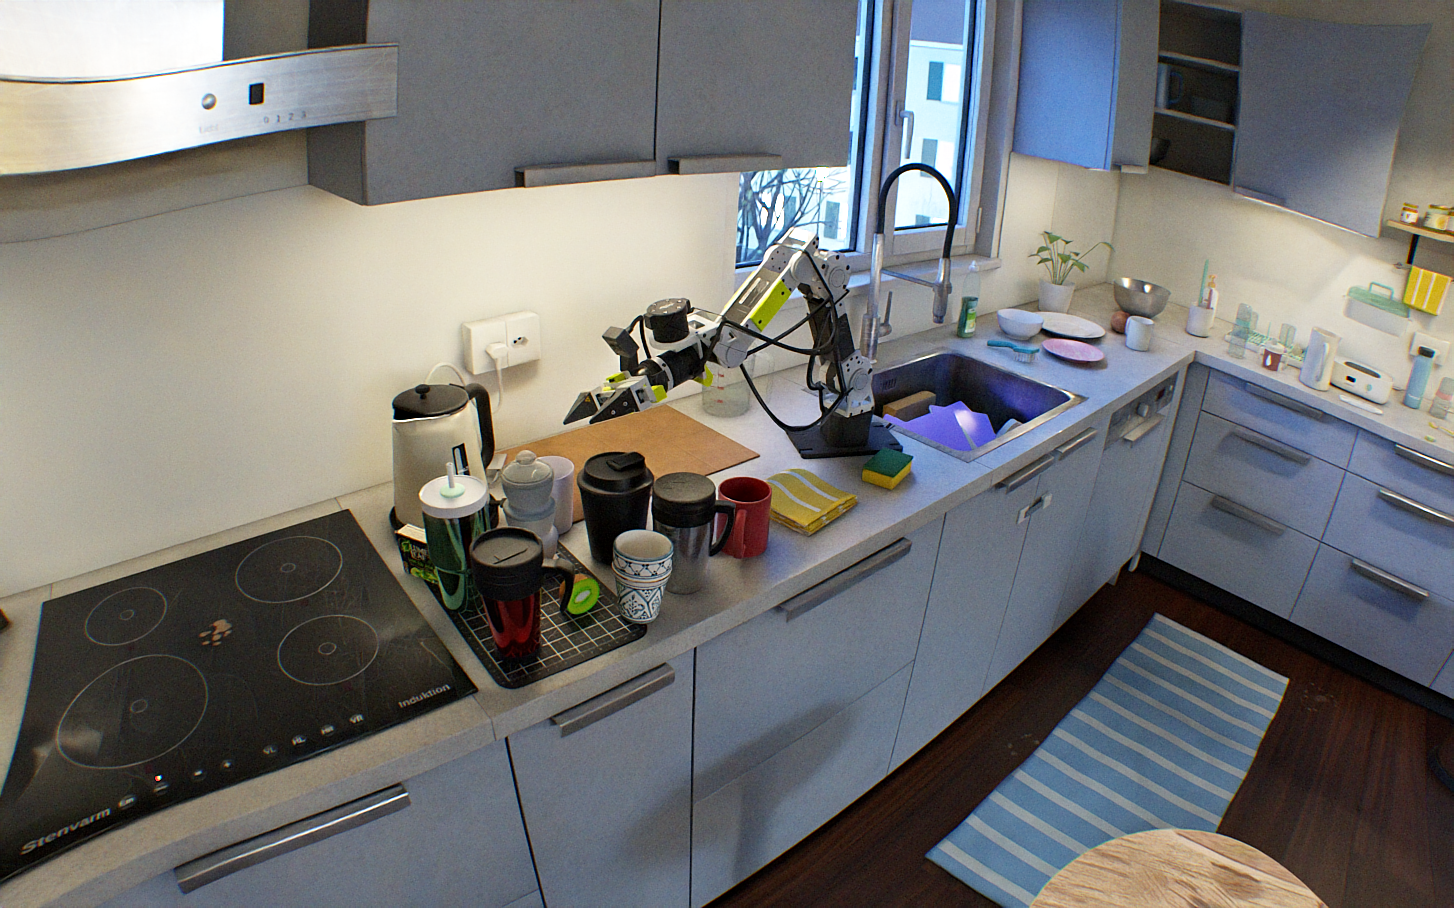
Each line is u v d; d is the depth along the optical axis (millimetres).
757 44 1146
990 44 2195
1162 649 2335
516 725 888
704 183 1608
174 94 542
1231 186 2386
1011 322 2277
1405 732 1834
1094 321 2585
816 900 1538
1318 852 1487
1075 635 2437
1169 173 2564
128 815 607
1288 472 2207
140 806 620
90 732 691
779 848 1525
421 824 849
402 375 1302
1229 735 1927
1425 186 2021
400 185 866
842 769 1574
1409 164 2043
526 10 887
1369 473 1961
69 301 852
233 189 997
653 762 1119
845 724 1500
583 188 1423
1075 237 2863
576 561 1166
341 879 782
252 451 1146
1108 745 1955
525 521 1072
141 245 912
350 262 1172
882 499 1392
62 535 925
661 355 1245
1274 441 2223
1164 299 2606
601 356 1581
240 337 1078
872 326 1998
